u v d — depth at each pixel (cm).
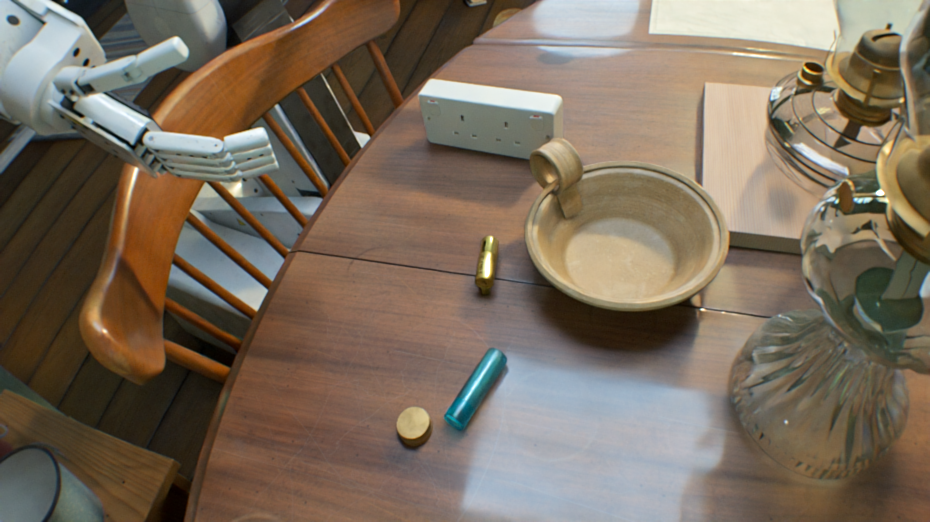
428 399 45.8
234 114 64.1
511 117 58.2
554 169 52.8
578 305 49.3
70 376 144.4
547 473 40.9
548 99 57.1
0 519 68.5
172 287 110.2
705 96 61.4
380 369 48.1
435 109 61.6
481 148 63.4
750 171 53.6
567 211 52.3
